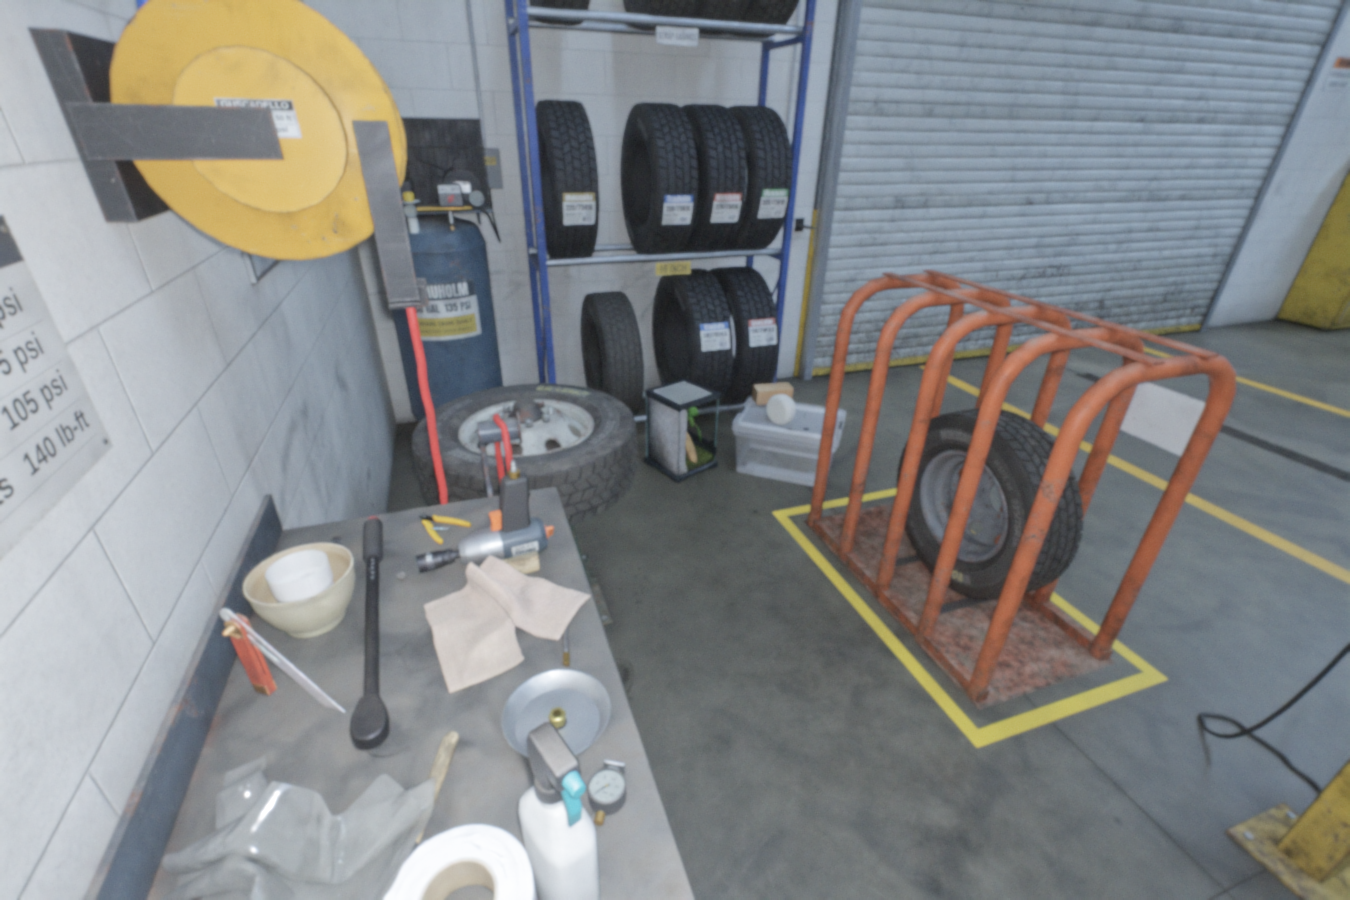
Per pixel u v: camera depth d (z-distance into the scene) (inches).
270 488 55.85
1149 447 145.07
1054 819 66.14
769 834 64.28
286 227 38.97
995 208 176.13
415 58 119.04
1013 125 165.67
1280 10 177.11
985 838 64.25
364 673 36.89
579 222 112.74
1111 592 99.01
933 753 72.93
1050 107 167.50
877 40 144.13
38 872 23.91
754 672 83.36
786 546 108.58
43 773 24.89
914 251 173.67
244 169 35.86
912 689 81.23
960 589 95.43
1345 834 57.78
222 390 48.40
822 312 172.89
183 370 42.31
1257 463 138.80
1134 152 183.21
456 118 120.07
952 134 161.02
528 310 148.34
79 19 35.85
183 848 28.84
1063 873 61.33
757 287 135.73
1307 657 87.28
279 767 32.52
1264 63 183.98
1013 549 84.24
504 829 29.84
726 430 149.74
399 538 50.54
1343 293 227.07
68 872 25.42
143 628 33.19
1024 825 65.52
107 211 35.16
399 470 130.18
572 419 83.82
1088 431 152.35
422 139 119.81
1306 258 235.52
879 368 88.45
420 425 79.58
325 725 34.82
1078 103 169.18
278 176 36.54
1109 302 208.85
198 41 33.75
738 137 117.02
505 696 36.77
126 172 35.39
